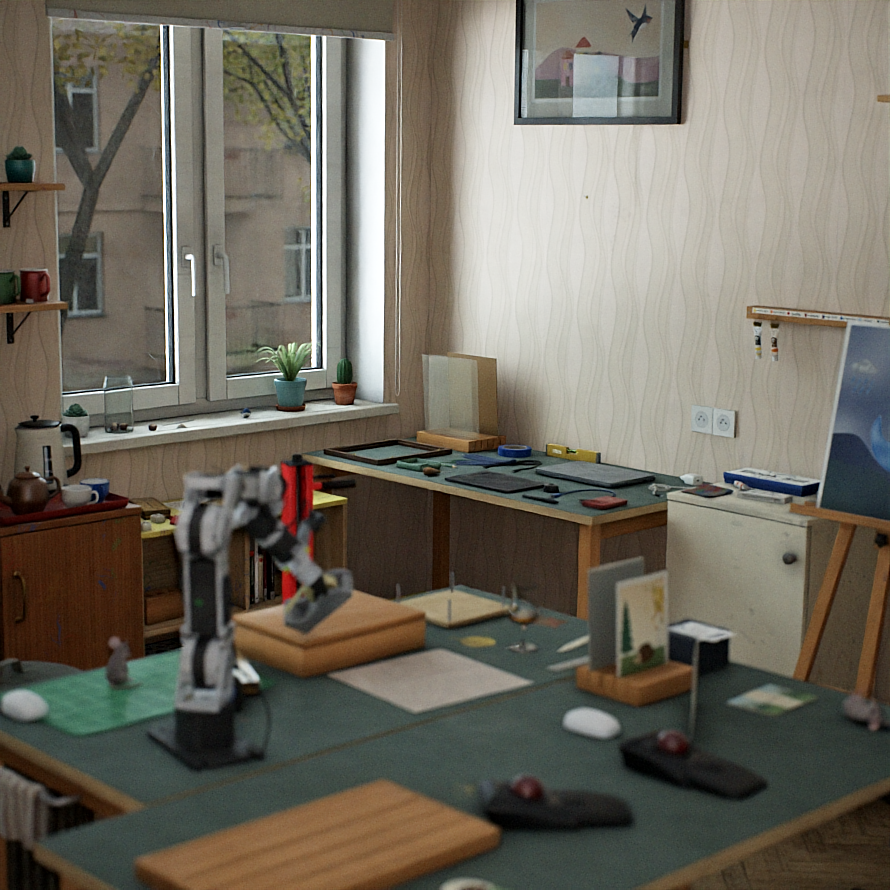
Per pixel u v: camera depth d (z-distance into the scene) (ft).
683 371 17.316
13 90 15.956
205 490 9.489
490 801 8.315
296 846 7.872
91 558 15.574
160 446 17.644
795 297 16.215
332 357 19.846
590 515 15.527
